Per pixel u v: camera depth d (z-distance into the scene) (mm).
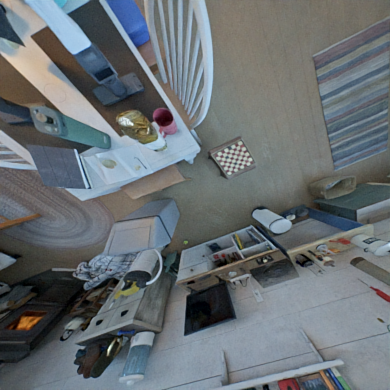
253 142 1227
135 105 459
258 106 1093
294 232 1631
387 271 860
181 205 1473
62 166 497
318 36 928
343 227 1325
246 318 989
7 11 343
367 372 608
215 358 852
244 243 1773
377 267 890
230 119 1119
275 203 1589
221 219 1624
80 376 1065
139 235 717
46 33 365
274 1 831
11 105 384
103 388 935
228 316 908
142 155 540
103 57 322
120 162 538
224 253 1456
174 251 1811
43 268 1722
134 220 801
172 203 1300
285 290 1063
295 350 752
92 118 466
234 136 1186
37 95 422
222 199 1488
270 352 783
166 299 1374
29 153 498
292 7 851
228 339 916
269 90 1049
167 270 1464
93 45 302
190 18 326
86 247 1615
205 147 1206
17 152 493
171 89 664
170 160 561
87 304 1787
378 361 622
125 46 391
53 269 1730
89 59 311
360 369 621
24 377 1246
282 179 1442
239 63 954
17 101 425
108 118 469
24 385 1175
